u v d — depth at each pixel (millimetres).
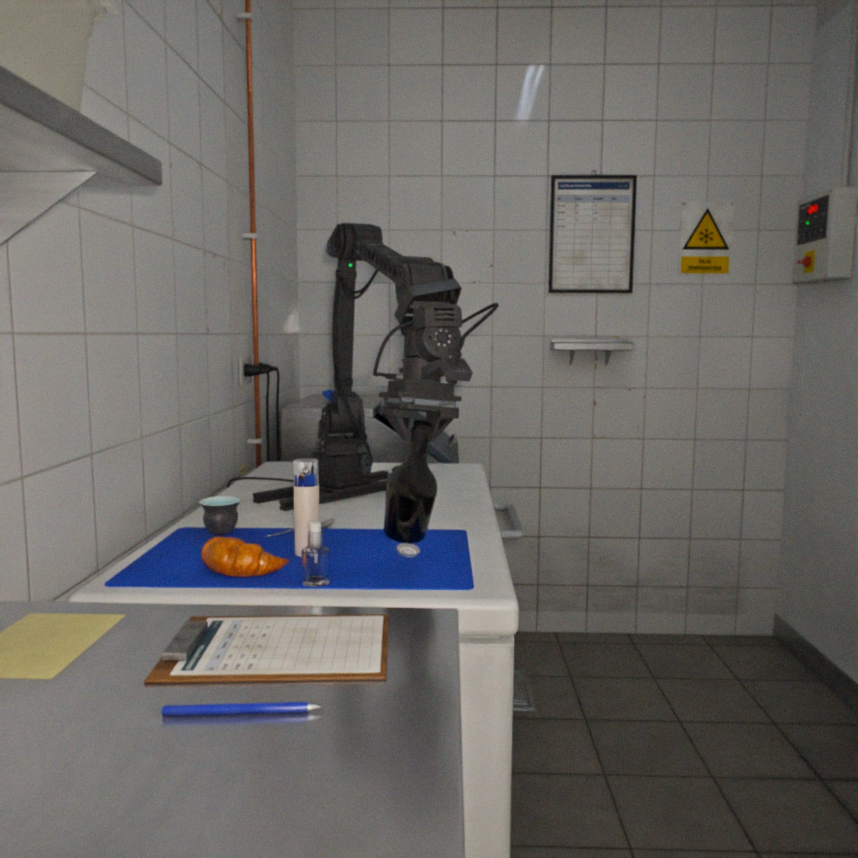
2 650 803
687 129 2801
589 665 2756
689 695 2529
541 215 2855
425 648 815
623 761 2135
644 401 2932
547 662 2779
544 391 2939
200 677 735
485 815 1039
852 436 2457
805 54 2756
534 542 3016
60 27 819
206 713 666
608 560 3016
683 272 2863
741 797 1971
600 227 2846
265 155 2389
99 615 904
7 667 762
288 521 1425
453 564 1155
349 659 775
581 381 2930
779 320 2878
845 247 2452
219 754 607
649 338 2901
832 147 2603
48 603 945
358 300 2915
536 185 2842
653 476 2968
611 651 2879
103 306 1286
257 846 498
